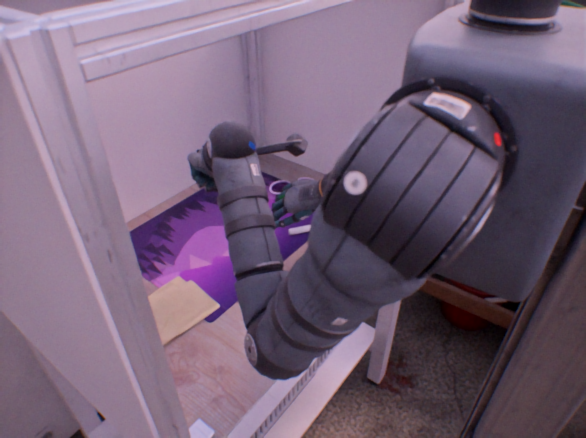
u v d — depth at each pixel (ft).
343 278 0.938
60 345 2.054
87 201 1.097
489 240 1.135
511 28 1.093
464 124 0.893
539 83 0.888
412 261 0.816
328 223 0.925
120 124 3.307
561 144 0.923
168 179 3.904
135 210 3.734
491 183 0.810
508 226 1.086
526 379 1.563
